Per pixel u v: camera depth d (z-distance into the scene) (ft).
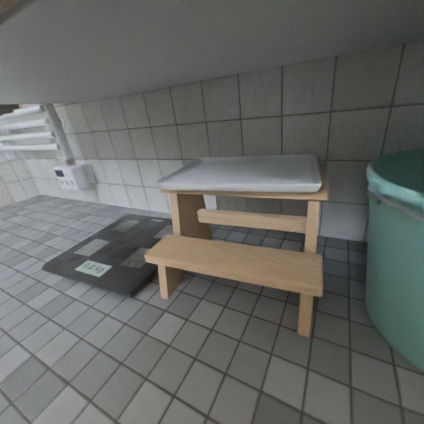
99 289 1.569
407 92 1.262
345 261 1.566
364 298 1.269
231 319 1.235
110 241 1.999
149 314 1.324
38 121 2.500
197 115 1.915
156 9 0.487
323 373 0.948
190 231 1.622
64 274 1.627
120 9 0.470
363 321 1.142
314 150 1.613
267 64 1.341
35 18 0.464
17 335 1.289
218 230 2.154
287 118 1.602
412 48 1.182
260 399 0.887
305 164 1.421
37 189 3.926
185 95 1.885
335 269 1.504
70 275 1.608
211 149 1.996
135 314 1.337
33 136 2.675
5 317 1.423
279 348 1.062
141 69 1.074
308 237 1.171
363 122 1.411
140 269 1.588
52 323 1.342
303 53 1.139
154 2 0.456
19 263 1.986
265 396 0.894
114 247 1.899
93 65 0.899
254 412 0.855
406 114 1.304
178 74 1.332
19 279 1.772
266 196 1.151
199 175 1.443
